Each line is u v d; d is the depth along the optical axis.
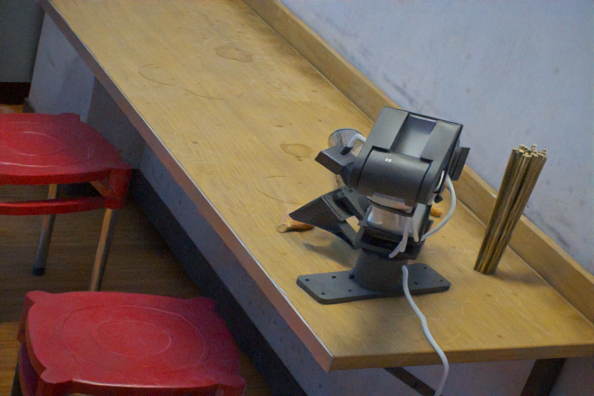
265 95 2.746
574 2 2.225
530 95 2.326
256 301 3.213
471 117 2.473
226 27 3.044
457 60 2.507
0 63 4.054
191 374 2.365
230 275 3.331
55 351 2.357
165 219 3.646
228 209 2.297
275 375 3.118
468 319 2.115
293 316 2.058
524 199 2.191
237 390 2.357
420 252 2.279
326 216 2.201
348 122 2.698
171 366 2.376
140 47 2.857
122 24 2.954
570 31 2.235
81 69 3.700
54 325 2.425
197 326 2.497
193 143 2.497
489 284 2.223
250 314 3.241
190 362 2.396
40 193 3.769
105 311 2.492
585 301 2.181
